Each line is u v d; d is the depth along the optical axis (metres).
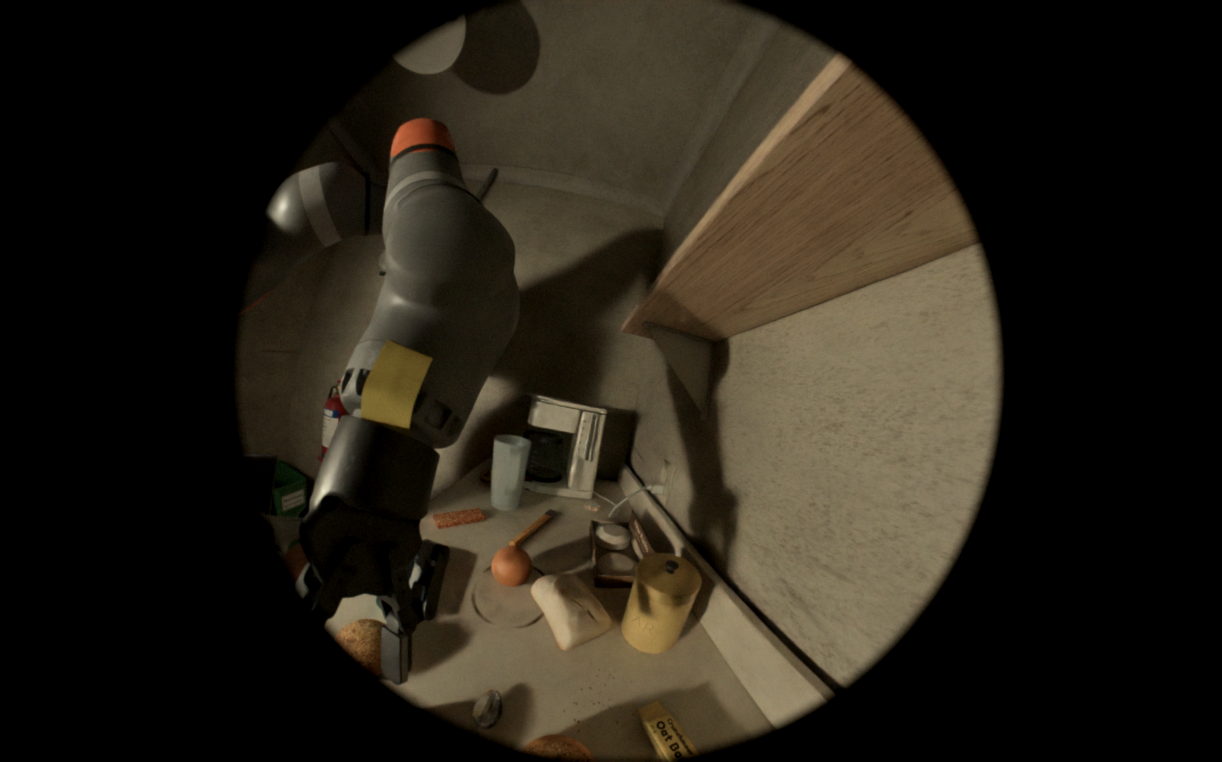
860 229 0.112
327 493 0.054
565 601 0.226
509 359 0.947
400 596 0.067
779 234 0.159
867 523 0.122
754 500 0.282
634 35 0.315
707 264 0.236
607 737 0.067
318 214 0.130
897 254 0.109
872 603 0.079
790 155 0.089
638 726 0.080
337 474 0.061
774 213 0.140
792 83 0.206
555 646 0.176
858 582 0.102
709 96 0.495
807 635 0.115
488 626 0.176
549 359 0.984
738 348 0.409
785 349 0.292
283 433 0.532
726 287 0.272
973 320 0.057
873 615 0.071
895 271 0.125
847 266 0.156
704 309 0.350
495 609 0.209
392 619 0.061
